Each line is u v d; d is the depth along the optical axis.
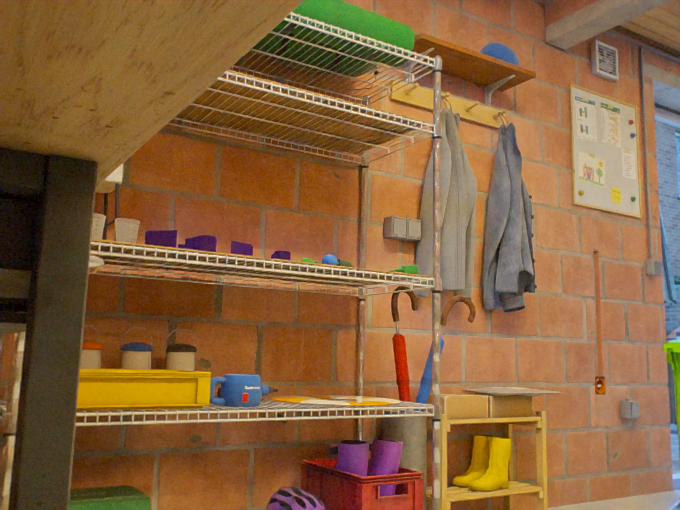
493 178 2.823
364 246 2.482
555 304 3.039
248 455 2.178
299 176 2.411
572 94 3.270
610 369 3.186
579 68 3.340
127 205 2.070
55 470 0.532
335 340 2.407
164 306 2.092
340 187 2.497
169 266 1.943
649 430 3.287
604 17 2.976
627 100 3.521
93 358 1.825
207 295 2.171
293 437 2.270
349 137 2.335
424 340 2.617
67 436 0.539
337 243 2.460
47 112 0.463
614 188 3.353
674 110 4.112
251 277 2.229
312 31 2.054
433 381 2.059
